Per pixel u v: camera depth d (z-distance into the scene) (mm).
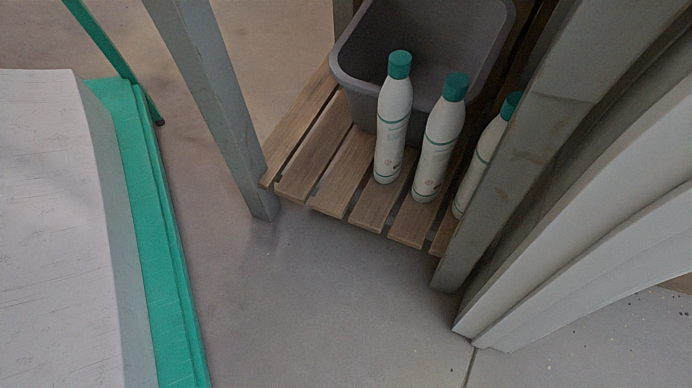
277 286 868
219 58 573
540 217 454
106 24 1292
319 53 1234
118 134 891
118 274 634
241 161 738
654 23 303
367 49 871
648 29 305
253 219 955
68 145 740
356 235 924
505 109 530
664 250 372
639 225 341
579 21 310
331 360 788
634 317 813
